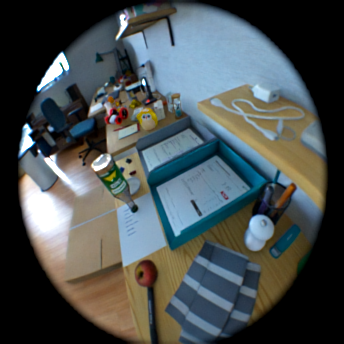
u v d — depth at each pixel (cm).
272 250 31.8
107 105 111.7
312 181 14.9
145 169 64.6
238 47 34.6
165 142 74.7
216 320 25.3
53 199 182.2
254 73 34.1
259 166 47.0
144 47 119.3
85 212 139.4
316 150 16.8
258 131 23.1
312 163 16.5
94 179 188.0
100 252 108.3
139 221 48.3
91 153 236.9
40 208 176.8
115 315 85.3
